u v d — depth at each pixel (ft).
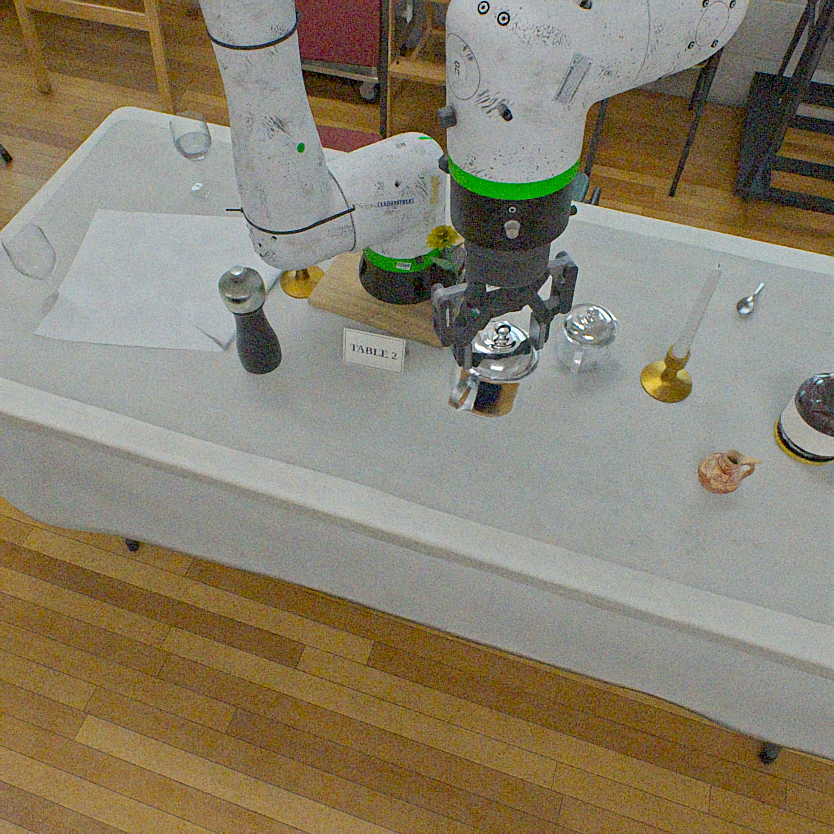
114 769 5.092
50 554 5.970
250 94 2.863
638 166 8.645
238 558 4.249
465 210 1.947
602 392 3.851
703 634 3.215
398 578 3.713
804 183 8.472
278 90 2.872
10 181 8.515
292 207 3.245
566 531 3.390
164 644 5.567
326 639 5.586
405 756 5.134
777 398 3.828
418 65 8.021
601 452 3.647
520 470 3.576
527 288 2.231
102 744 5.180
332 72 8.945
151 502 3.959
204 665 5.480
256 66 2.768
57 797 4.997
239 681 5.416
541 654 3.939
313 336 4.063
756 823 4.904
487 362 2.463
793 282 4.247
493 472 3.566
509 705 5.320
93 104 9.334
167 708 5.313
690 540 3.361
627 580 3.287
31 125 9.097
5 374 3.918
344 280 4.207
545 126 1.703
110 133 4.987
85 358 3.954
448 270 3.950
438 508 3.481
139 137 4.954
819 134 8.972
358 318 4.078
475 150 1.782
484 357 2.467
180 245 4.453
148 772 5.081
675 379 3.827
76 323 4.106
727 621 3.184
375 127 9.063
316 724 5.251
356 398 3.827
